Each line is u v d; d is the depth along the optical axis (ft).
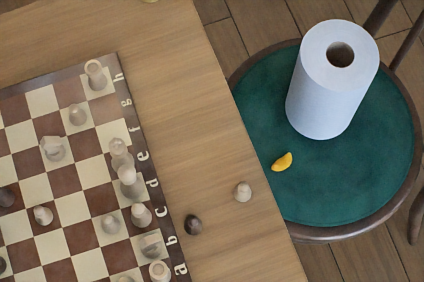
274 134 4.436
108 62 3.571
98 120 3.494
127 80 3.604
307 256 5.844
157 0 3.712
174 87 3.597
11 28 3.675
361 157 4.407
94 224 3.365
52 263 3.316
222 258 3.384
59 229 3.357
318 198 4.341
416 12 6.421
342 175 4.377
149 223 3.364
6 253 3.324
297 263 3.382
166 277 3.259
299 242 4.852
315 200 4.338
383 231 5.902
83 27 3.677
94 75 3.372
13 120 3.490
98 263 3.319
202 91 3.593
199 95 3.587
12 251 3.327
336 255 5.848
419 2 6.449
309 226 4.381
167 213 3.382
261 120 4.459
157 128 3.541
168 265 3.320
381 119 4.474
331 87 3.708
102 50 3.645
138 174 3.428
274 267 3.376
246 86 4.535
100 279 3.300
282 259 3.386
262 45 6.309
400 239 5.886
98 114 3.501
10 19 3.689
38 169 3.429
